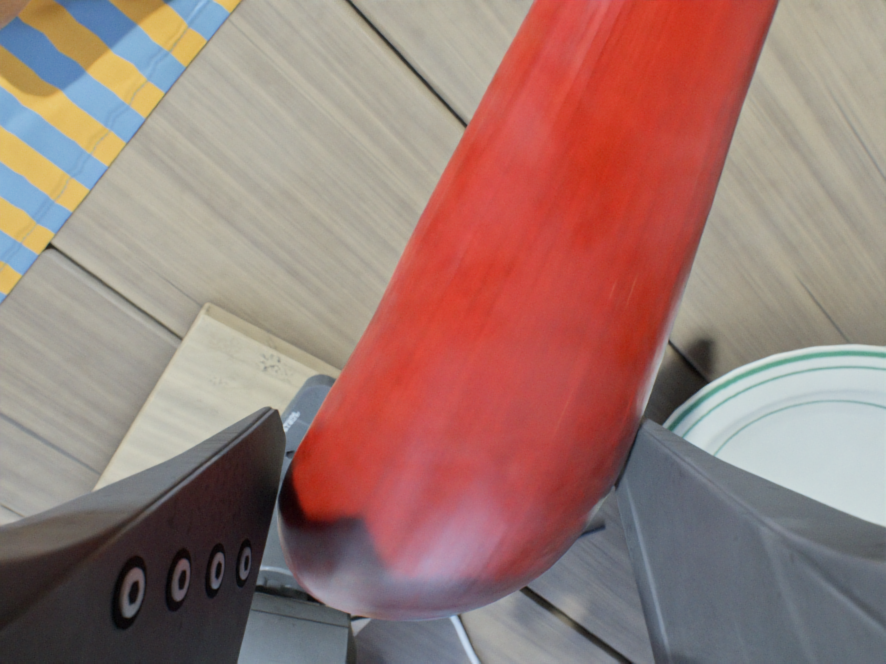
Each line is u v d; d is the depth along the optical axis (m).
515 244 0.092
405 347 0.104
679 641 0.111
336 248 0.362
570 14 0.082
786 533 0.079
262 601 0.324
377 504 0.118
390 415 0.110
